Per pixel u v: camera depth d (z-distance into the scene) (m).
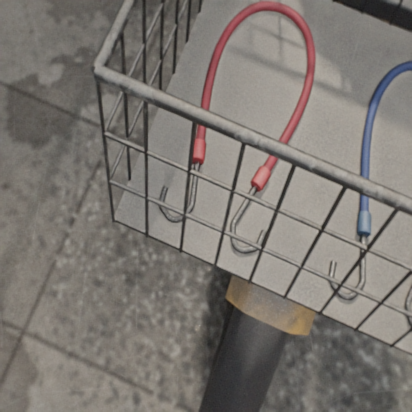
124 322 1.102
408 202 0.310
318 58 0.557
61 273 1.127
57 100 1.271
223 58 0.547
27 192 1.184
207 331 1.110
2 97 1.262
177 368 1.079
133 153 1.239
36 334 1.080
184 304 1.126
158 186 0.491
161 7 0.419
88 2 1.379
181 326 1.109
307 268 0.413
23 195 1.181
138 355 1.082
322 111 0.534
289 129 0.514
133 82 0.323
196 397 1.062
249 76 0.542
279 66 0.549
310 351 1.113
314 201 0.499
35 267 1.127
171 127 0.514
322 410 1.074
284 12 0.568
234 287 0.588
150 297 1.125
